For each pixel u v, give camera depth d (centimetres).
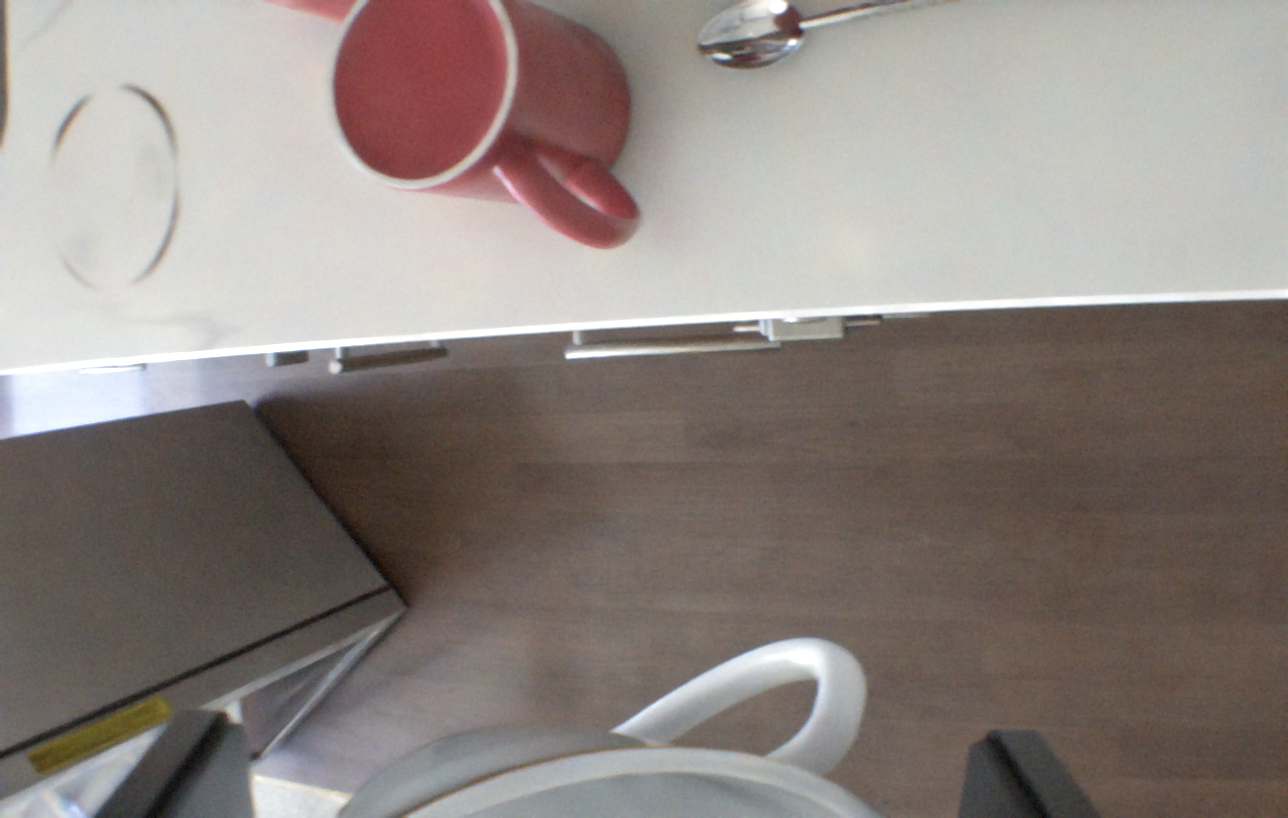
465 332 46.9
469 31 34.2
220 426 160.8
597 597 150.3
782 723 141.6
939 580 130.7
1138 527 120.0
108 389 186.0
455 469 157.0
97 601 120.4
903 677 134.1
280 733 172.0
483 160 34.7
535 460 151.4
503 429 152.8
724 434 139.6
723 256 41.7
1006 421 124.9
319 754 176.4
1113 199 35.5
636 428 144.5
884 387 130.4
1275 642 114.5
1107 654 123.1
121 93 53.8
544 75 35.2
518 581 155.2
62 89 55.8
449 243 46.5
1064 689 125.8
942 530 129.8
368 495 164.1
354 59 36.1
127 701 115.4
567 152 38.9
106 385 186.1
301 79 48.7
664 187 42.2
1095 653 123.7
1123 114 34.9
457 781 10.6
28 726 101.7
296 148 49.3
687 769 10.2
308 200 49.3
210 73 51.0
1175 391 116.3
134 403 183.5
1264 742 116.1
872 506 133.0
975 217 37.6
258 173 50.4
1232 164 33.6
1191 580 118.0
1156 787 122.2
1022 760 10.5
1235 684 117.0
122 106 53.8
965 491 128.0
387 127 35.9
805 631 138.7
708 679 14.5
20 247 58.8
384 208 47.7
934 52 37.3
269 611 140.5
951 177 37.7
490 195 38.9
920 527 130.8
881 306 39.5
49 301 58.1
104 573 124.2
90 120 55.0
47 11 55.7
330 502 167.4
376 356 79.3
